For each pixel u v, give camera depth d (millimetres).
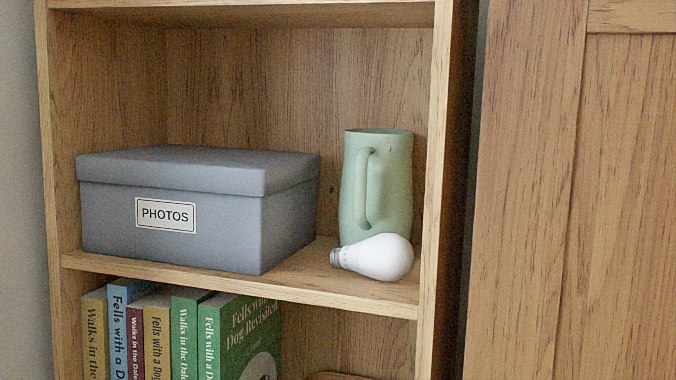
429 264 627
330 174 920
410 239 817
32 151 803
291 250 812
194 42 960
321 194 930
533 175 452
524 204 458
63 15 764
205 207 731
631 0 414
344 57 884
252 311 850
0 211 762
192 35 959
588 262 457
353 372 959
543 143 446
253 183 700
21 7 768
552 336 466
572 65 432
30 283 818
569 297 465
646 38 421
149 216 760
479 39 853
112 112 868
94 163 770
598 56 433
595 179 446
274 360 943
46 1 735
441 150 604
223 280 716
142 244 770
